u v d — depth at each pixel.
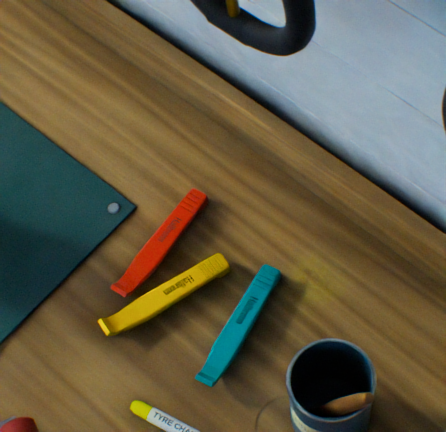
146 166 1.106
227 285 1.044
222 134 1.113
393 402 0.981
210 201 1.083
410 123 0.913
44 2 1.200
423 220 0.986
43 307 1.052
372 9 0.831
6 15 1.203
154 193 1.092
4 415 1.010
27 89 1.159
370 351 1.004
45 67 1.168
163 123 1.125
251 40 0.726
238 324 1.012
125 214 1.081
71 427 0.999
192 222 1.075
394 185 1.011
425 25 0.797
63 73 1.163
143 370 1.016
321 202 1.071
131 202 1.090
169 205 1.085
